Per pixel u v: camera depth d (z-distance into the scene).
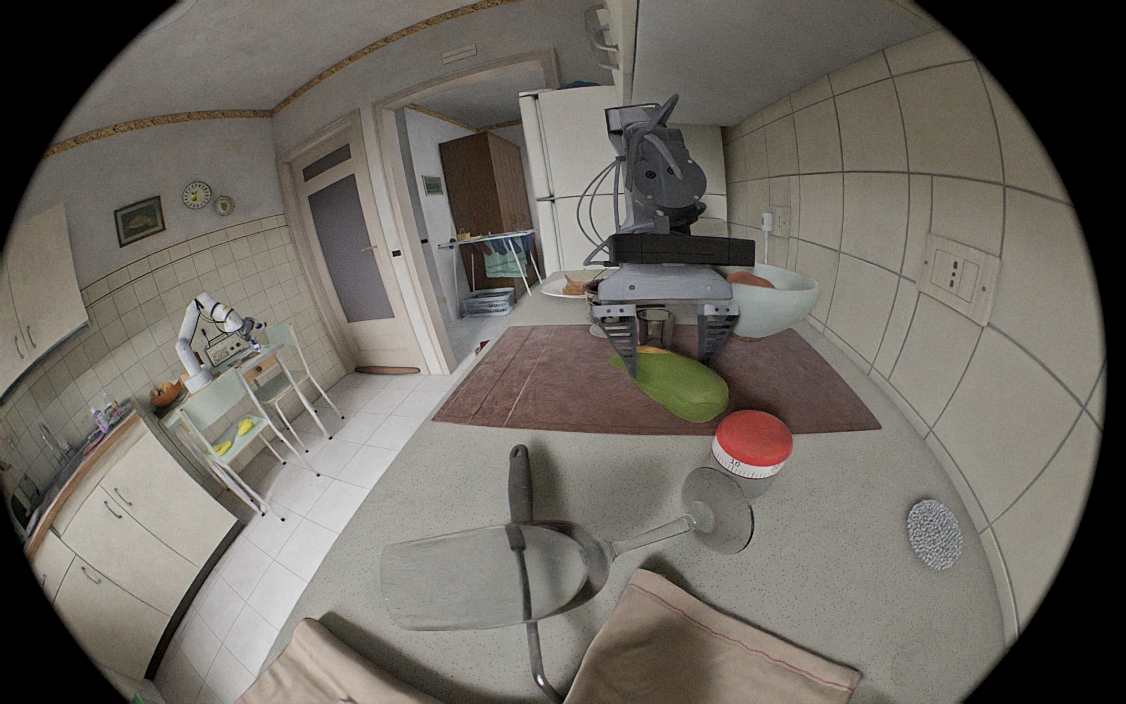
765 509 0.188
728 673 0.086
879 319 0.270
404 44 0.825
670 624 0.126
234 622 0.513
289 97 1.004
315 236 1.809
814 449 0.225
